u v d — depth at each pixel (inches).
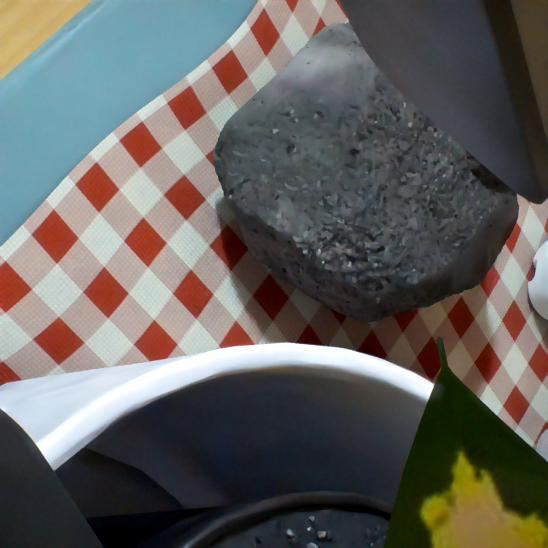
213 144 13.58
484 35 2.39
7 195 12.00
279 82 12.17
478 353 15.61
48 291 12.06
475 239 12.77
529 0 2.33
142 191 12.91
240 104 13.90
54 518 3.30
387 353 14.67
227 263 13.44
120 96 12.98
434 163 12.31
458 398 3.47
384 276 11.85
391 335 14.74
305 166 11.87
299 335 13.89
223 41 13.93
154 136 13.11
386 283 11.91
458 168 12.51
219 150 12.48
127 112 13.00
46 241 12.10
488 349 15.72
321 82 11.88
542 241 16.59
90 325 12.31
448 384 3.50
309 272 12.25
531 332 16.28
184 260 13.12
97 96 12.80
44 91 12.43
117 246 12.63
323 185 11.81
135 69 13.15
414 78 3.29
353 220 11.77
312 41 12.39
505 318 16.01
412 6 2.69
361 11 3.19
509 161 3.11
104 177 12.66
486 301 15.86
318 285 12.39
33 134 12.28
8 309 11.79
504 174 3.29
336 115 11.66
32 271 11.98
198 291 13.17
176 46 13.52
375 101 11.71
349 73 11.80
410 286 12.00
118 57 13.04
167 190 13.09
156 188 13.02
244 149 12.15
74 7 16.51
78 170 12.48
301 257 12.16
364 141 11.65
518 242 16.36
